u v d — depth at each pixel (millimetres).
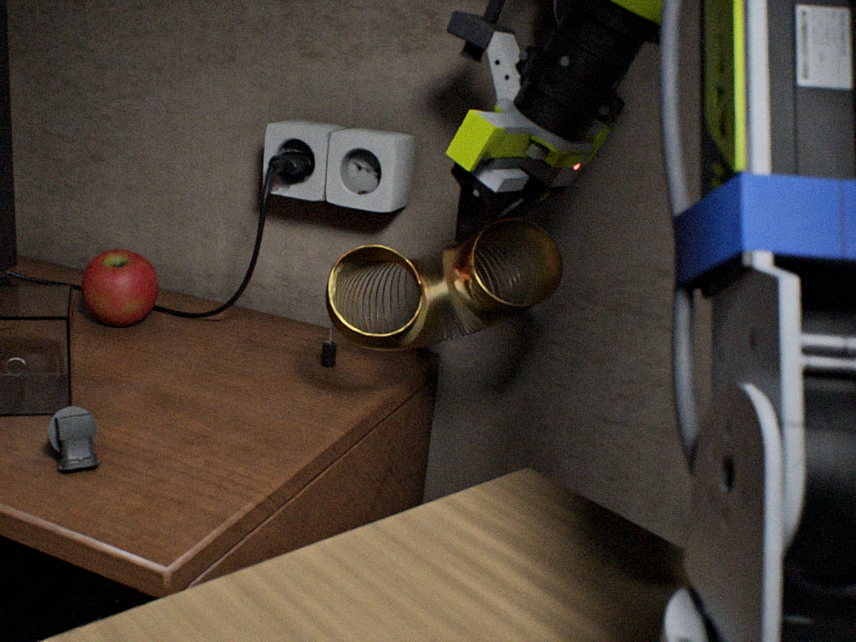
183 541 548
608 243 777
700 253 328
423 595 455
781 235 304
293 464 647
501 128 605
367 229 876
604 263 783
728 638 286
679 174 353
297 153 847
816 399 285
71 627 837
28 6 988
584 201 777
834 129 346
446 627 433
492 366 855
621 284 782
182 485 610
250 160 914
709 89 342
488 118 610
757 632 268
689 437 331
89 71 975
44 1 977
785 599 316
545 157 664
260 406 734
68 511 571
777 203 306
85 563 549
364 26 824
